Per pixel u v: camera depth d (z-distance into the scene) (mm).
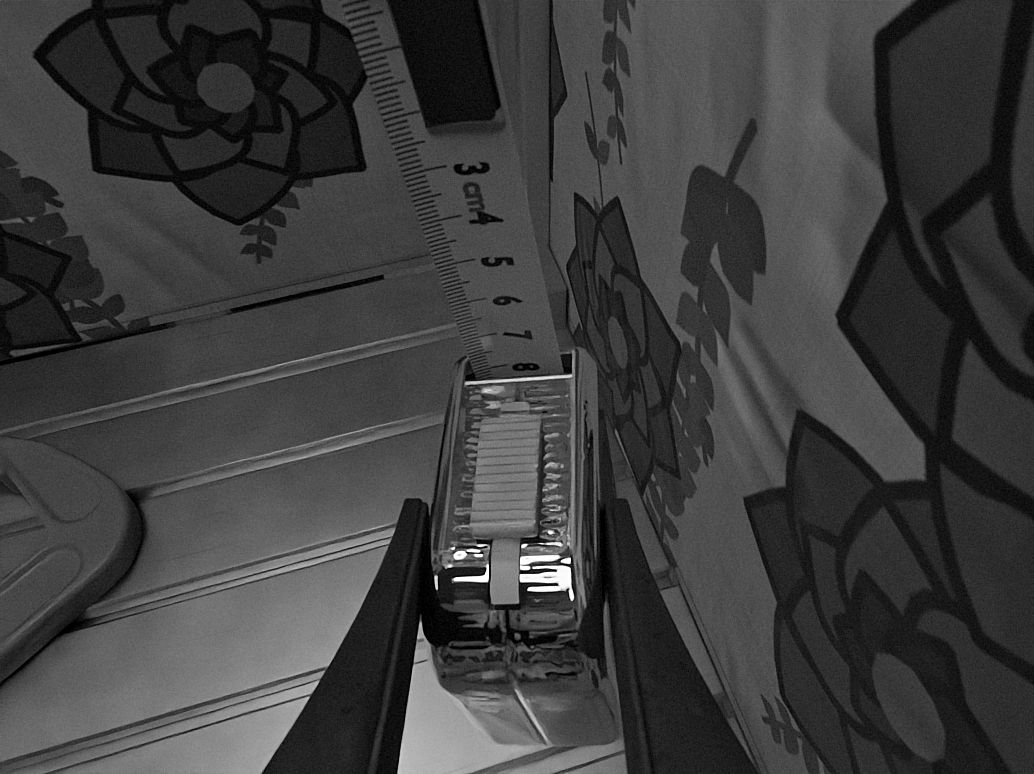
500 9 327
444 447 147
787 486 216
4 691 328
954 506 147
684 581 339
